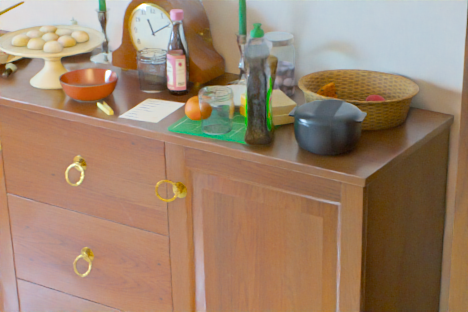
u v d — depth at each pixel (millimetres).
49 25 3271
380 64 3095
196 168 2920
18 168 3241
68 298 3336
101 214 3146
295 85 3228
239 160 2842
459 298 2741
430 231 3089
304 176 2762
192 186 2958
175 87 3139
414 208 2965
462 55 2967
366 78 3074
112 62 3337
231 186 2892
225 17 3287
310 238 2823
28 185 3246
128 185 3057
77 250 3244
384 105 2883
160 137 2925
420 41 3011
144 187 3031
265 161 2788
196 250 3030
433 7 2958
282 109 2938
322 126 2722
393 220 2872
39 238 3304
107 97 3147
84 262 3248
